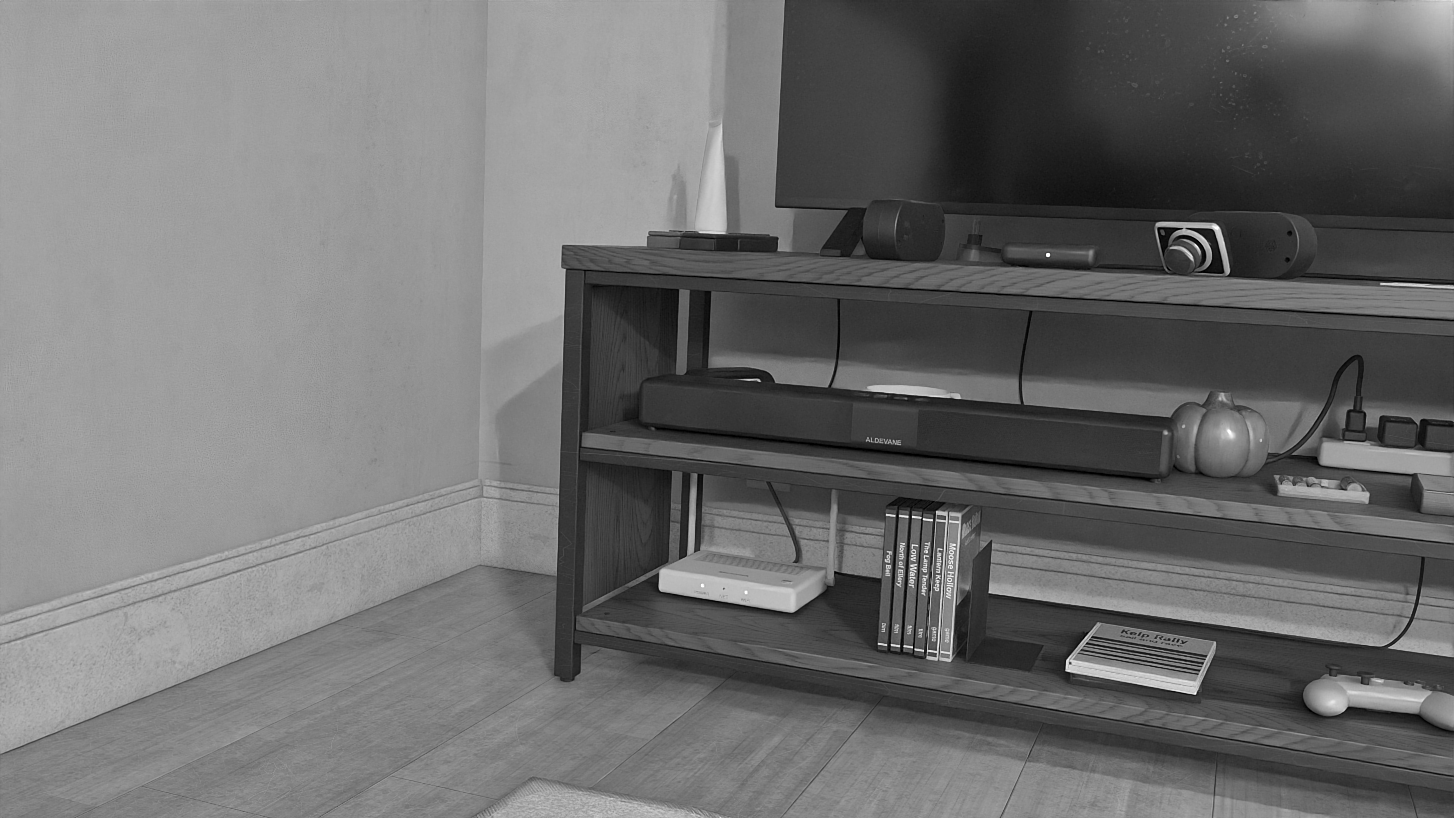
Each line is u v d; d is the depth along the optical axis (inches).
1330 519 50.91
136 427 58.50
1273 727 52.66
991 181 61.68
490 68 81.85
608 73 79.00
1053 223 70.55
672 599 67.11
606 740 57.05
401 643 68.85
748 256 58.06
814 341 76.11
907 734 59.31
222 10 61.03
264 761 53.26
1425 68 54.76
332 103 68.77
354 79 70.24
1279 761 52.51
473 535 84.29
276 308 66.21
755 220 76.63
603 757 55.20
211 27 60.49
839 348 74.81
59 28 52.95
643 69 78.16
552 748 55.91
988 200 61.82
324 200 68.87
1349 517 50.66
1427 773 50.61
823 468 58.18
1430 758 50.53
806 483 58.51
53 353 54.08
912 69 62.46
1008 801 52.63
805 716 60.97
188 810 48.62
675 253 59.31
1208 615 69.25
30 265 52.68
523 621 73.62
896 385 67.18
